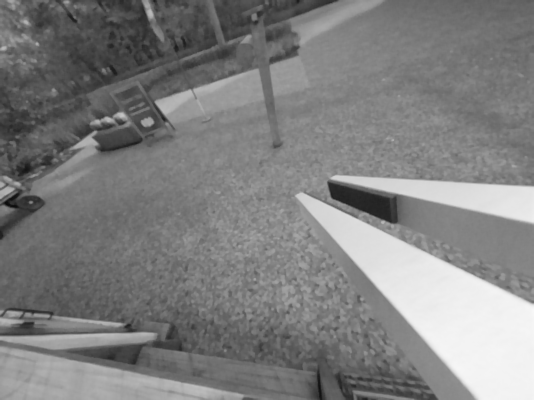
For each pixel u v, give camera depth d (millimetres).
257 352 814
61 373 248
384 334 741
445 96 1696
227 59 6855
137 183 2217
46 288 1444
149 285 1202
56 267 1581
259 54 1262
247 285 1026
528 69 1628
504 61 1813
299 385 518
